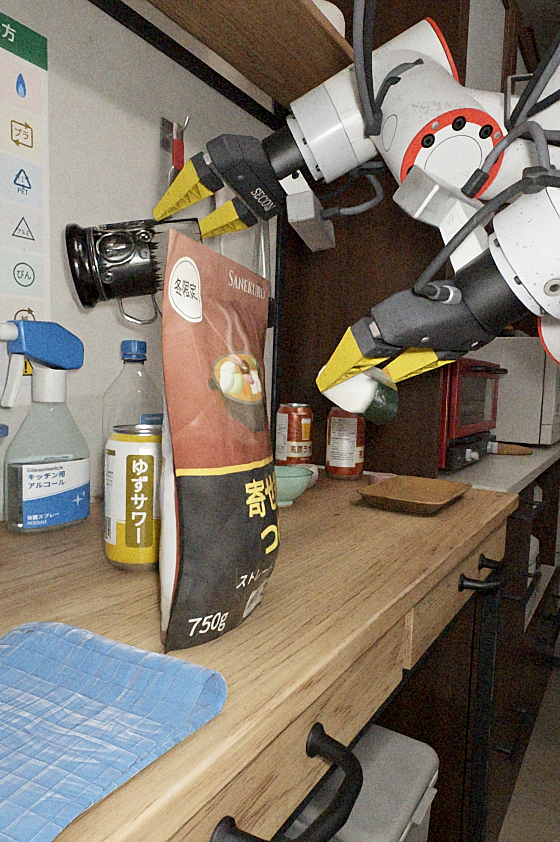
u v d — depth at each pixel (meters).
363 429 0.967
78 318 0.718
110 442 0.486
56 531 0.603
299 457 1.007
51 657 0.315
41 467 0.583
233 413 0.372
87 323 0.730
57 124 0.674
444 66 0.481
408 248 1.003
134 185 0.779
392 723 1.063
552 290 0.335
